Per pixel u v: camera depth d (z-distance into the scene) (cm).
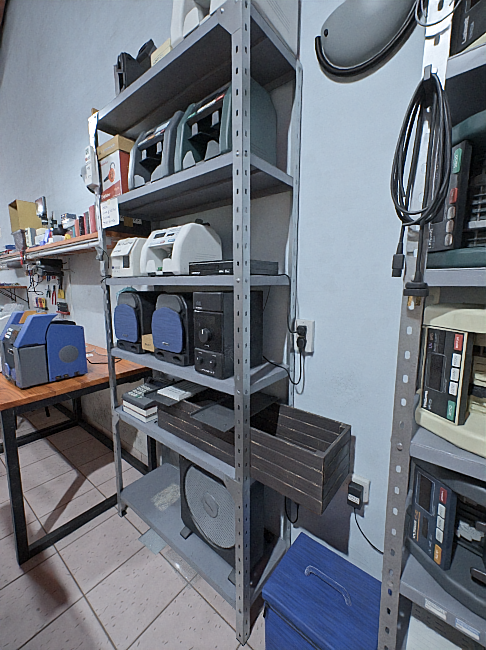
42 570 127.5
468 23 51.4
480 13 49.7
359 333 95.6
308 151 99.7
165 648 100.5
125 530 146.9
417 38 77.5
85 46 185.7
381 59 81.6
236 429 91.0
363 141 88.3
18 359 129.6
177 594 117.3
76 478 185.9
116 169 122.3
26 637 104.3
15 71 269.3
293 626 84.4
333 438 98.3
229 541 111.5
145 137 115.3
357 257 93.2
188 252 106.4
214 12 80.5
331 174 95.6
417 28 77.3
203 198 123.3
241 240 81.0
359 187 90.5
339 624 81.9
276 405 112.2
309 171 100.3
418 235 53.1
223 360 94.7
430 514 63.0
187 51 87.2
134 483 160.7
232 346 97.3
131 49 156.1
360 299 94.1
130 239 128.4
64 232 184.9
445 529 60.0
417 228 81.9
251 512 104.9
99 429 243.1
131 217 146.7
